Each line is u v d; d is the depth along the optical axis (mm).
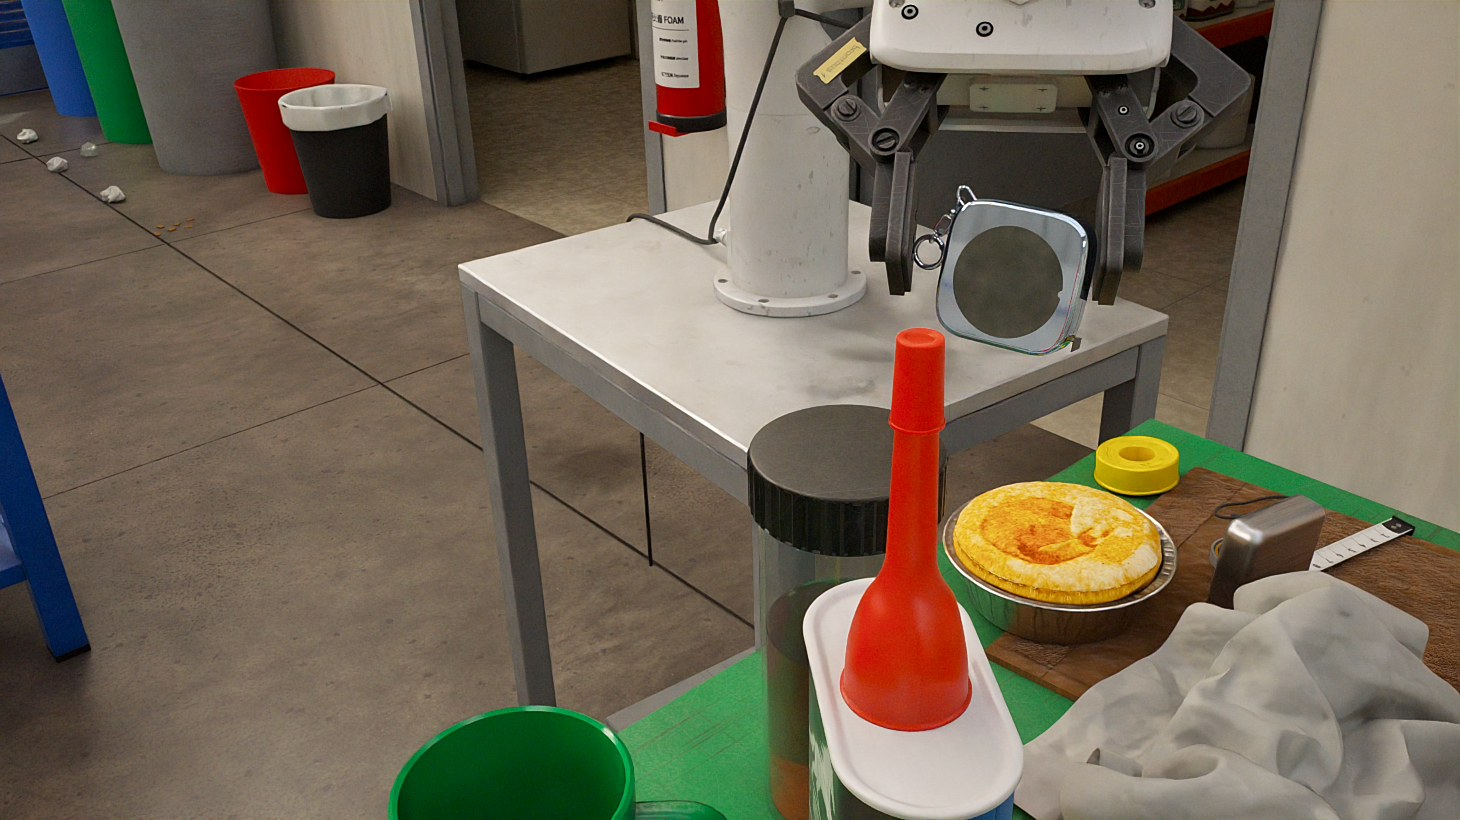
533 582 1253
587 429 2559
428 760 444
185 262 3491
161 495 2369
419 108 3811
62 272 3446
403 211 3842
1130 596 610
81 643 1941
